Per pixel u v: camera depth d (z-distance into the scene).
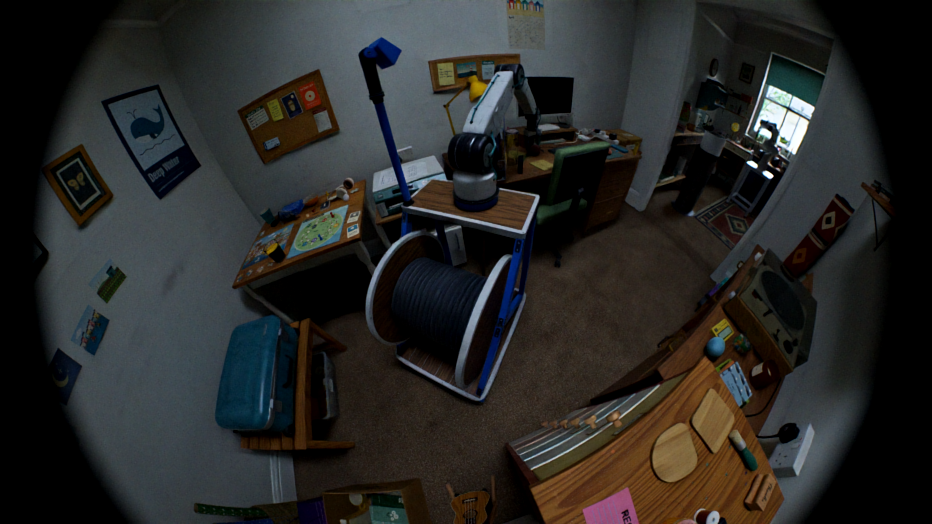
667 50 0.914
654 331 1.090
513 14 0.923
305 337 0.926
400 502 0.586
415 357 1.089
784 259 0.570
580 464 0.207
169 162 0.497
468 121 0.667
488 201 0.752
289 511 0.433
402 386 1.112
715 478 0.107
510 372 1.113
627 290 1.338
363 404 1.038
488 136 0.640
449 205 0.826
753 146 1.493
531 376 1.078
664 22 0.784
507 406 0.985
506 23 0.964
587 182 1.114
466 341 0.597
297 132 1.035
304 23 0.644
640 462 0.181
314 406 0.963
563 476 0.200
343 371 1.185
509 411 0.965
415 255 0.945
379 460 0.816
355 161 1.320
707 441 0.152
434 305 0.789
